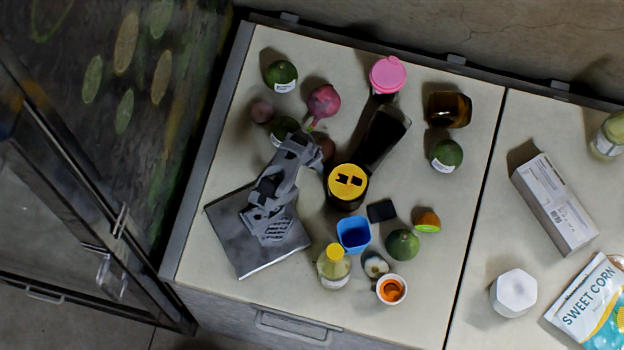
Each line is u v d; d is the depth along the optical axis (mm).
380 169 2183
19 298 2982
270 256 2114
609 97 2340
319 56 2259
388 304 2062
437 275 2116
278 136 2133
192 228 2149
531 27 2129
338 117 2218
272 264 2126
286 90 2192
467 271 2118
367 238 2084
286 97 2232
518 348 2072
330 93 2159
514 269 2048
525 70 2328
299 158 1973
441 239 2138
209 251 2134
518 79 2382
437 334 2081
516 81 2306
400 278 2068
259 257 2114
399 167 2184
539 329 2083
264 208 1912
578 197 2162
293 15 2362
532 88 2301
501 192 2166
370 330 2085
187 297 2354
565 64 2245
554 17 2063
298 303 2102
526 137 2201
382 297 2076
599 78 2263
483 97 2229
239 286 2113
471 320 2089
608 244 2132
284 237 2111
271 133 2147
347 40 2339
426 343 2076
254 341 2798
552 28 2108
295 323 2268
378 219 2139
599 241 2134
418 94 2232
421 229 2129
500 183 2172
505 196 2164
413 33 2307
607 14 1995
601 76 2251
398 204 2161
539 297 2101
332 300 2103
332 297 2105
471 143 2198
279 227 2115
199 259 2130
